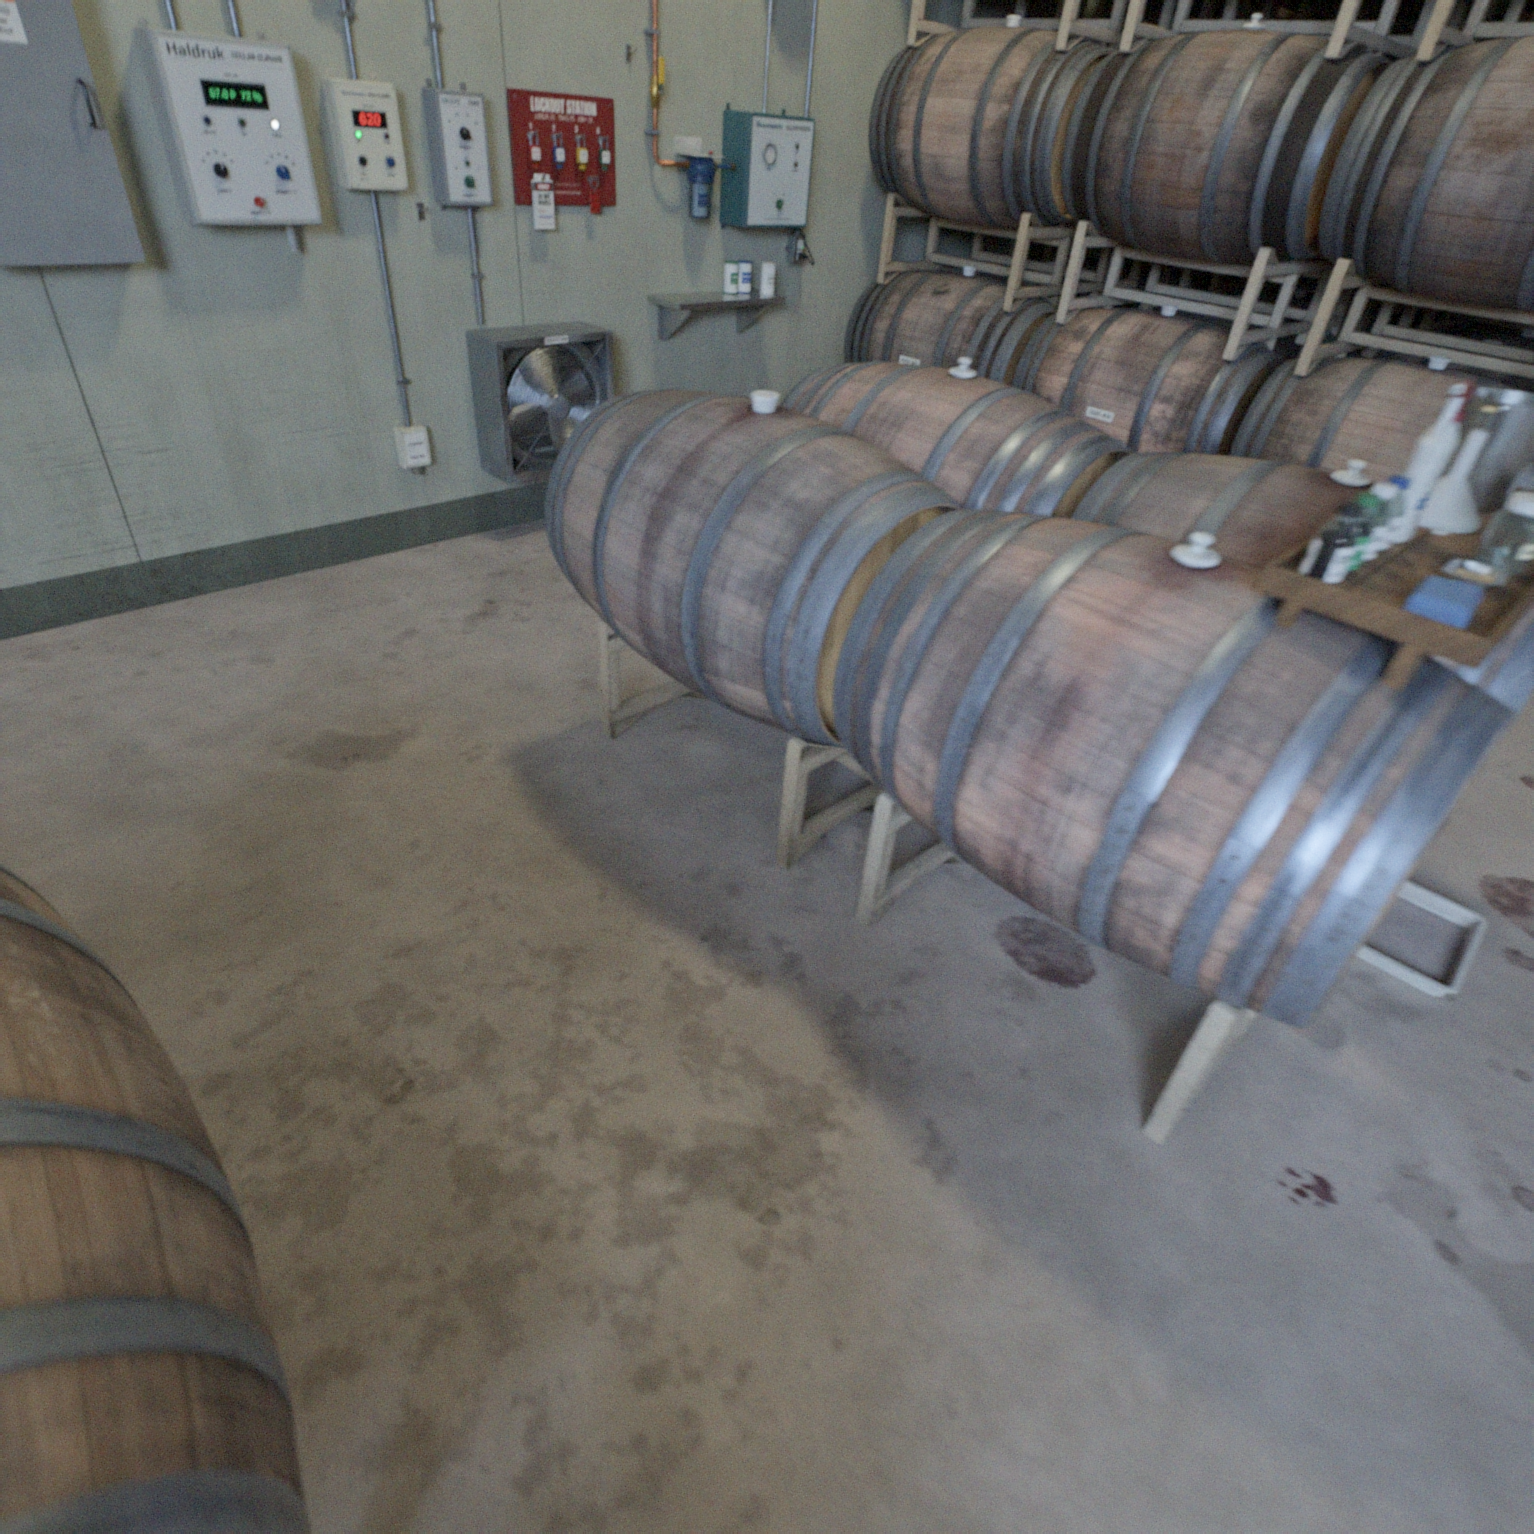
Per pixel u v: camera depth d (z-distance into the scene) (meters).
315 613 3.142
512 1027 1.813
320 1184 1.526
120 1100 0.763
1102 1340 1.423
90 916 1.961
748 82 3.721
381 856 2.183
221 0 2.510
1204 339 3.524
